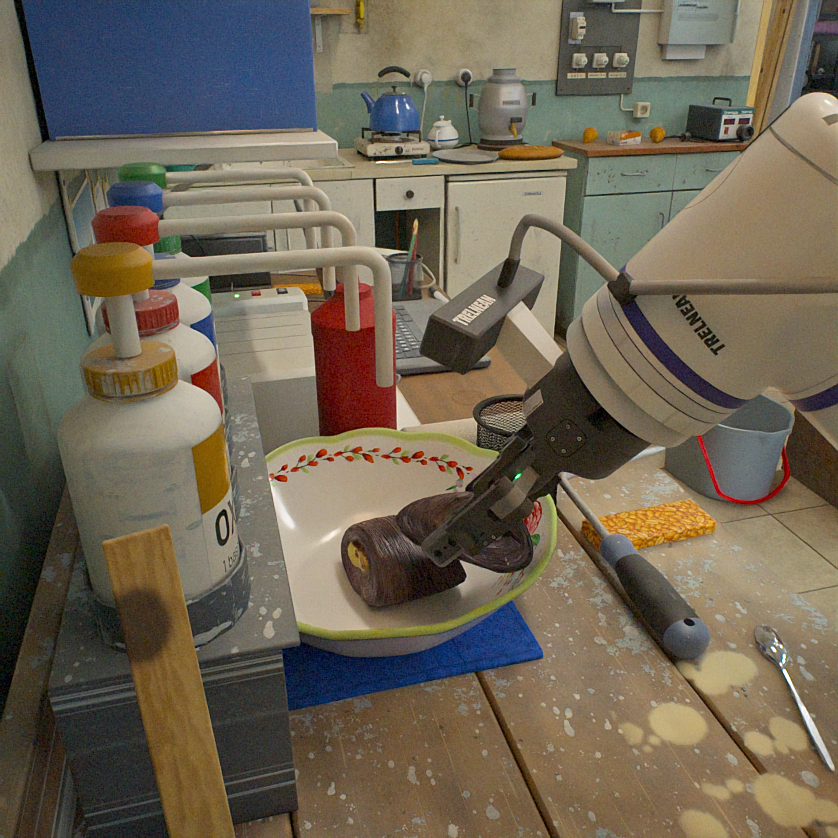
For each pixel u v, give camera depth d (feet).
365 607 1.970
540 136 11.330
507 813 1.496
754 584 2.118
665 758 1.608
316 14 9.534
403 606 1.973
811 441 7.888
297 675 1.807
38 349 2.228
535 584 2.123
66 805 1.448
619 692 1.771
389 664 1.837
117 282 1.093
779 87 16.552
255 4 2.644
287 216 1.450
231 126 2.787
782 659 1.846
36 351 2.201
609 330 1.310
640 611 1.975
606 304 1.333
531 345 1.479
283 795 1.475
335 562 2.140
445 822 1.479
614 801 1.518
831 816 1.484
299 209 4.612
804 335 1.143
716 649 1.894
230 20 2.643
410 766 1.594
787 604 2.043
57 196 2.799
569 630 1.957
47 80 2.570
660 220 11.155
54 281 2.565
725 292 1.130
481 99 10.210
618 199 10.840
